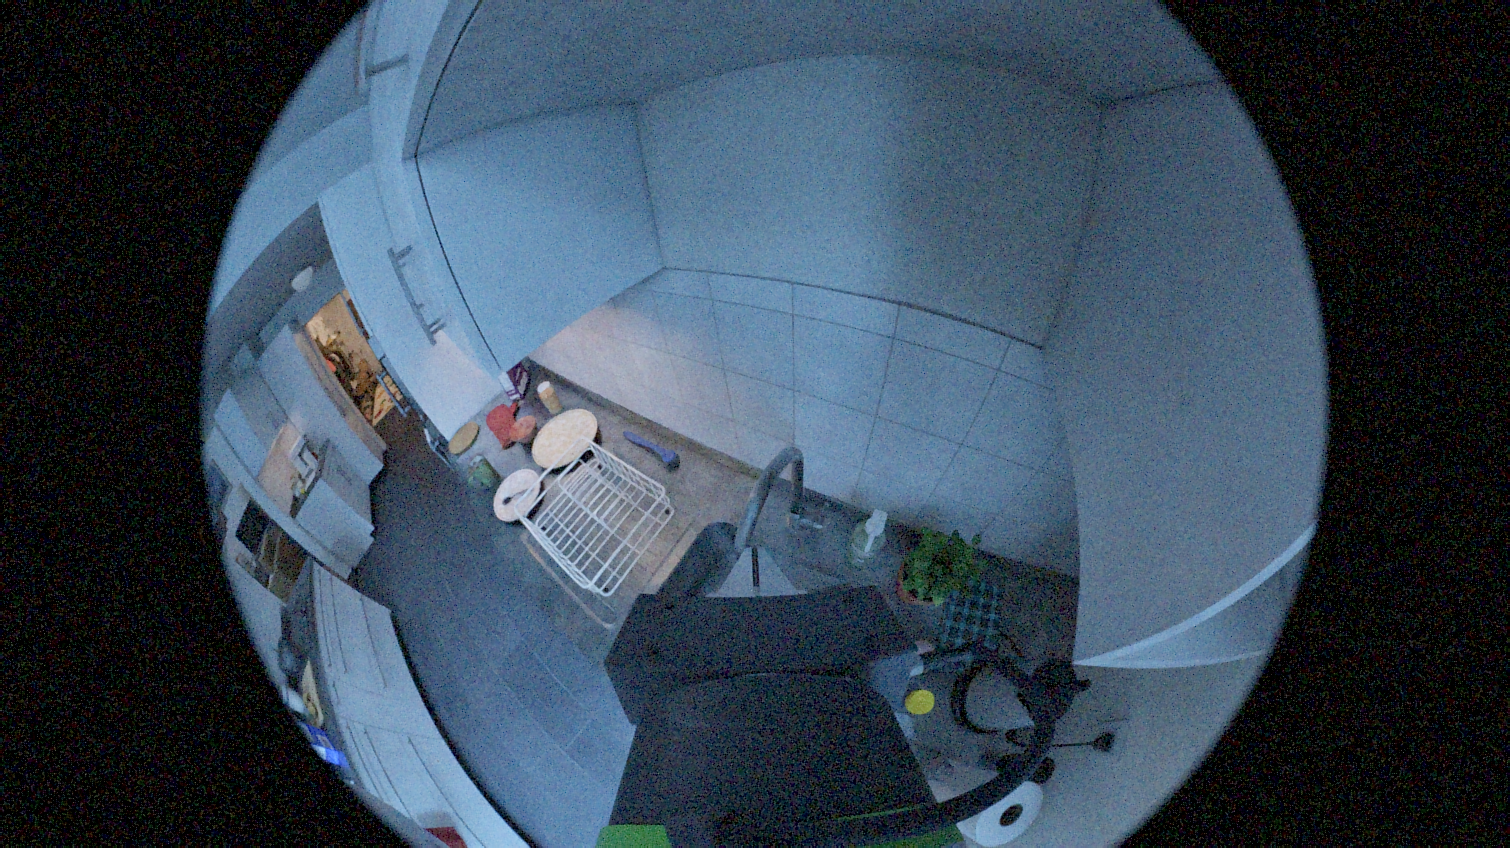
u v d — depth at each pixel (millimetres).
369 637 507
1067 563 455
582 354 932
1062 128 138
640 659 100
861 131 256
